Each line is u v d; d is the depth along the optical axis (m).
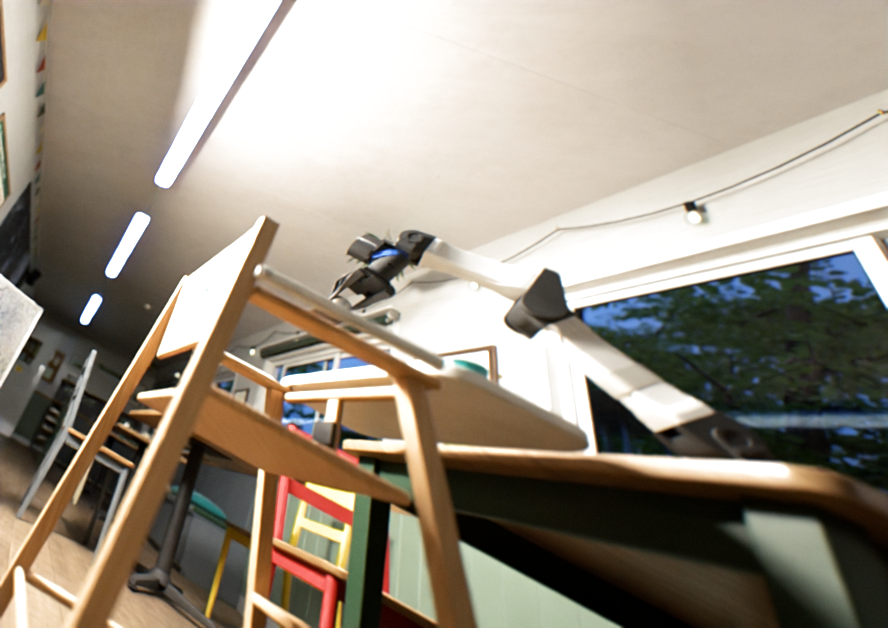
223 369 4.785
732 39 1.237
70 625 0.380
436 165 1.985
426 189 2.113
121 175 3.267
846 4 1.097
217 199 2.952
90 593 0.389
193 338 0.708
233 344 4.874
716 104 1.365
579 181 1.746
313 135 2.168
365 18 1.636
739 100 1.333
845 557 0.401
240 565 2.784
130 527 0.422
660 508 0.528
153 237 3.818
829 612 0.391
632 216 1.625
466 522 0.929
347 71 1.829
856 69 1.174
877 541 0.425
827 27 1.140
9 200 3.258
